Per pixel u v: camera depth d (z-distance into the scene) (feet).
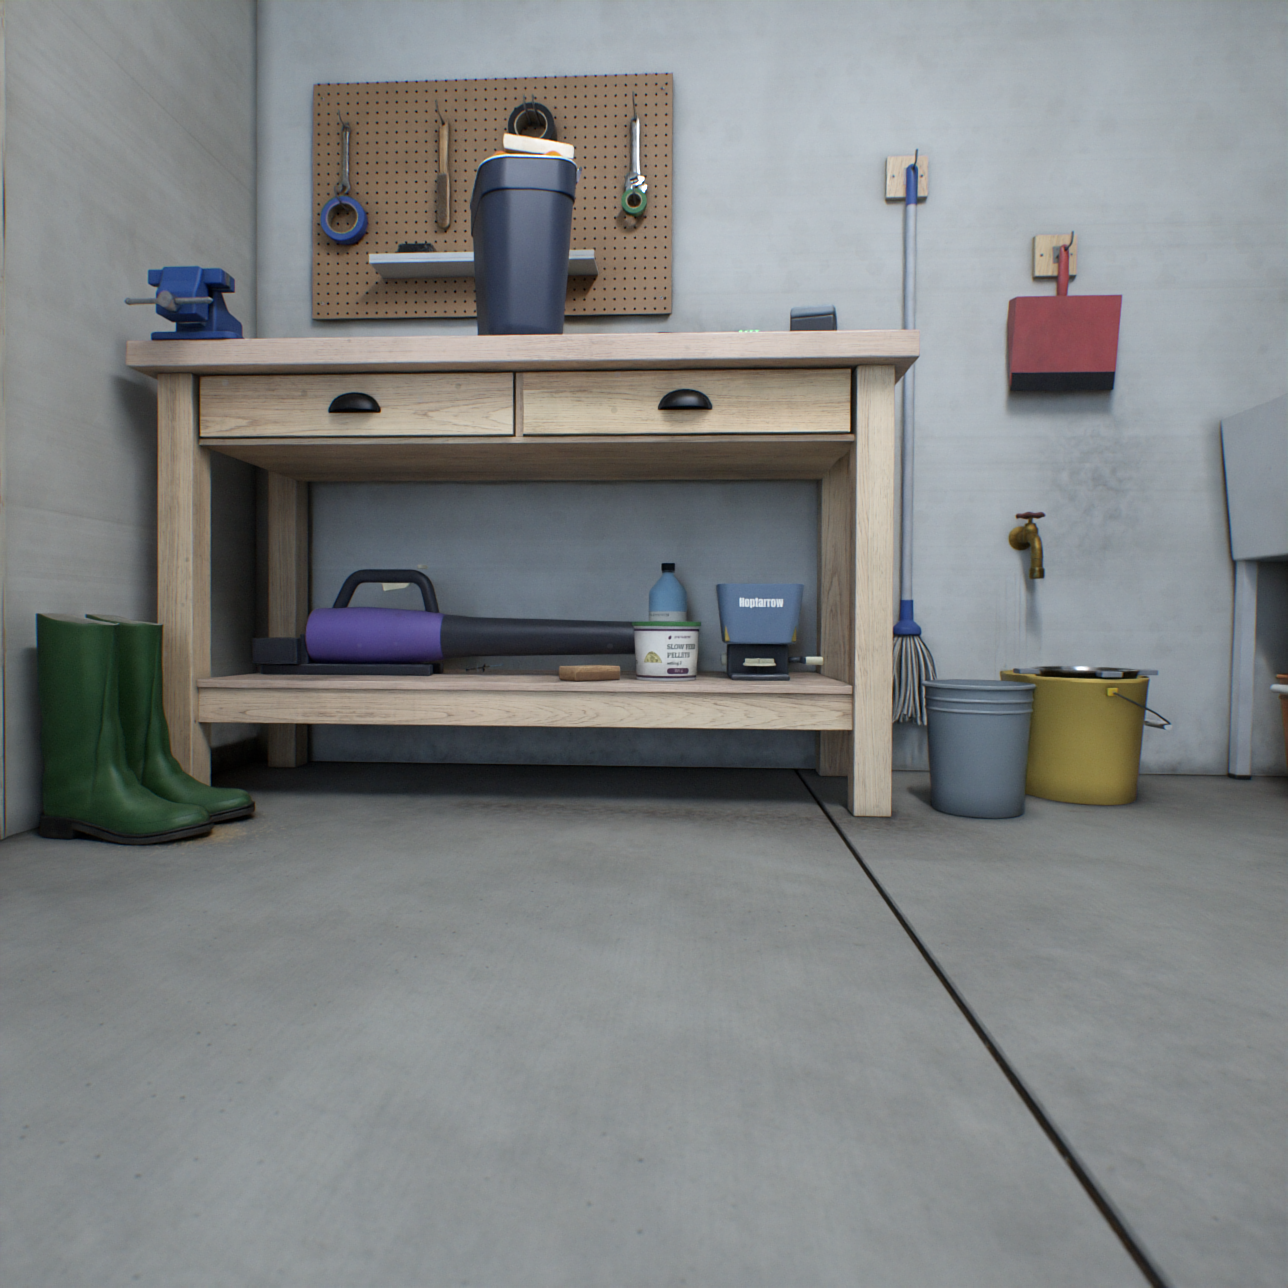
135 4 5.848
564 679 5.791
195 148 6.558
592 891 3.876
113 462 5.657
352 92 7.339
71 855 4.422
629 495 7.315
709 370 5.485
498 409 5.565
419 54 7.382
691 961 3.073
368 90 7.331
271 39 7.456
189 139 6.480
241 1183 1.840
